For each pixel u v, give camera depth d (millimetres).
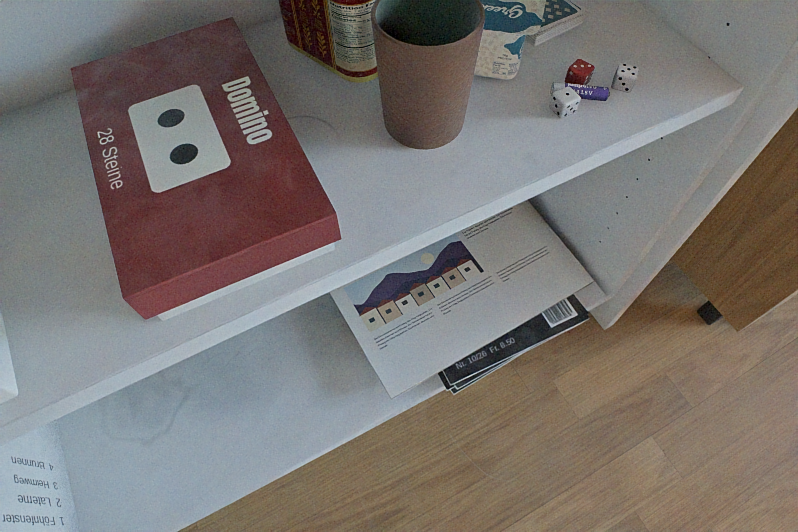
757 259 623
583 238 705
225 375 663
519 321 669
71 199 355
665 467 692
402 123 352
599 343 783
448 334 661
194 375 663
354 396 647
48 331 305
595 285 721
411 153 371
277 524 664
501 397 744
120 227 290
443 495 680
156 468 606
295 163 311
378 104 396
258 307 312
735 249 647
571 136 378
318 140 378
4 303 315
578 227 705
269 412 638
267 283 320
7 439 289
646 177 549
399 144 375
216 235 286
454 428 723
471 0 317
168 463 609
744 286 659
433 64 301
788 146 528
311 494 682
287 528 662
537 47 428
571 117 387
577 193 674
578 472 691
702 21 413
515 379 757
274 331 692
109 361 296
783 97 398
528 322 675
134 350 299
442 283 698
